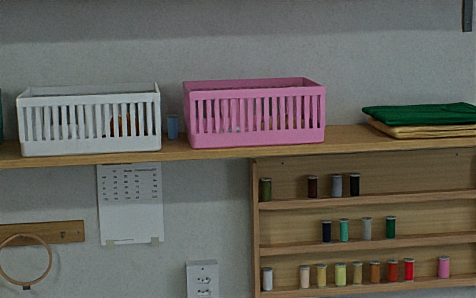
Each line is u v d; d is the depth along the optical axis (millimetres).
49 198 1864
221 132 1656
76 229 1866
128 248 1910
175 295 1946
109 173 1866
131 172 1873
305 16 1866
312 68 1890
